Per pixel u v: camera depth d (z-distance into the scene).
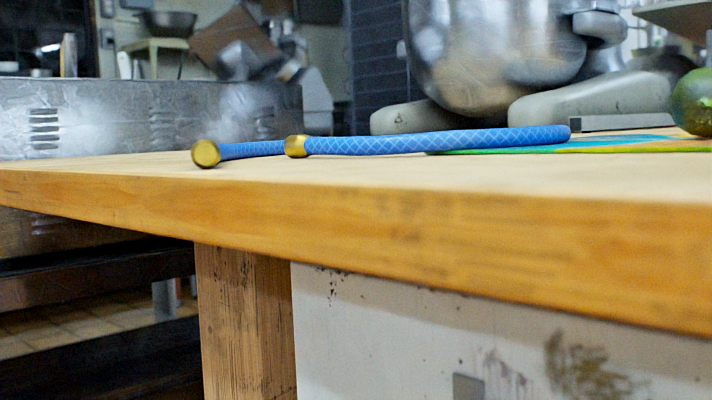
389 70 2.155
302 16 4.866
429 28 1.138
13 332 3.236
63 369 1.311
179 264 1.112
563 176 0.246
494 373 0.369
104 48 3.942
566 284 0.210
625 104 1.185
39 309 3.656
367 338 0.445
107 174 0.471
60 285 0.987
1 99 0.938
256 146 0.589
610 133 0.945
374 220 0.272
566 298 0.211
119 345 1.386
